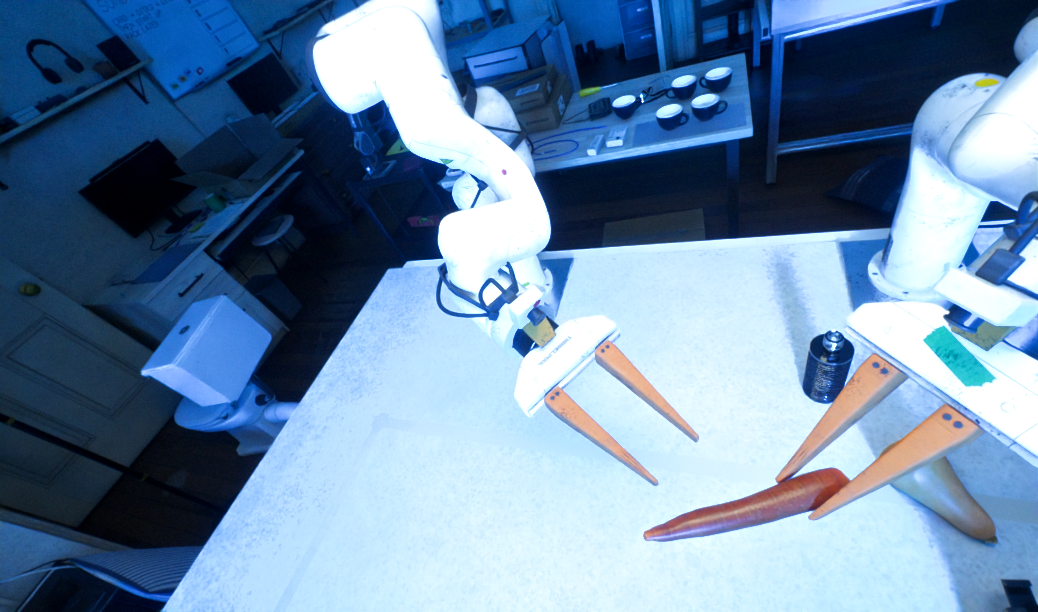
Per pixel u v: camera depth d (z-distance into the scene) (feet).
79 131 8.157
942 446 0.955
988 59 7.838
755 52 10.125
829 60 9.559
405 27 1.629
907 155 6.954
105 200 7.909
